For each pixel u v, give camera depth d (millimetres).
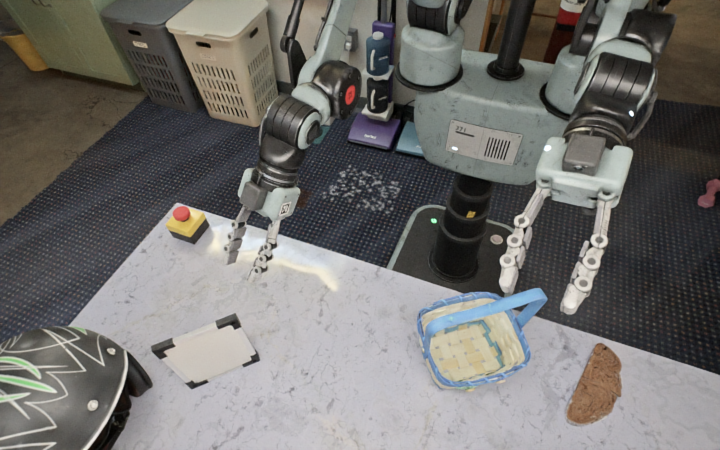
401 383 830
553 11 3411
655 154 2336
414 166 2379
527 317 751
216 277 1007
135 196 2335
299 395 826
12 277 2033
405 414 794
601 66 471
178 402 830
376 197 2244
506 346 814
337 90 634
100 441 759
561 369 832
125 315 956
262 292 974
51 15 2649
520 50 997
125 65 2769
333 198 2256
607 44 510
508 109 983
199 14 2318
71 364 634
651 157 2323
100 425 625
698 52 2927
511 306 672
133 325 939
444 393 815
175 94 2703
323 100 633
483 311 669
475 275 1633
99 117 2817
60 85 3086
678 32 3103
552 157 460
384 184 2302
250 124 2661
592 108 458
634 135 471
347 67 645
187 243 1077
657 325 1722
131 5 2432
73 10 2555
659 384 805
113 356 693
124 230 2184
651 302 1787
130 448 781
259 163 637
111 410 639
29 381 602
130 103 2900
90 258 2082
